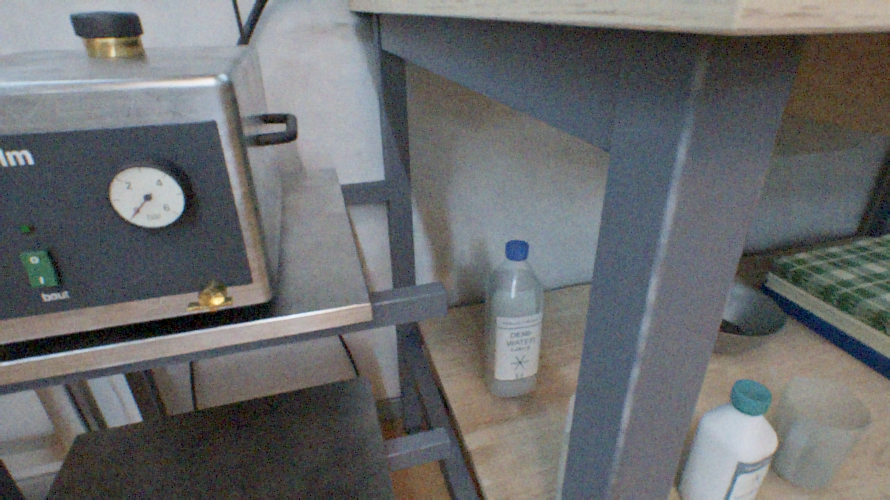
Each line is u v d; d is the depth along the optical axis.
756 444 0.515
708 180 0.161
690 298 0.184
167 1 0.663
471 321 0.952
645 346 0.189
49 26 0.638
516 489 0.620
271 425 0.589
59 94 0.305
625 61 0.173
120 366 0.420
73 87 0.307
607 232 0.199
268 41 0.720
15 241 0.332
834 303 0.875
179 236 0.363
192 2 0.672
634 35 0.166
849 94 0.558
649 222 0.172
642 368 0.194
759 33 0.097
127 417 0.922
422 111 0.834
